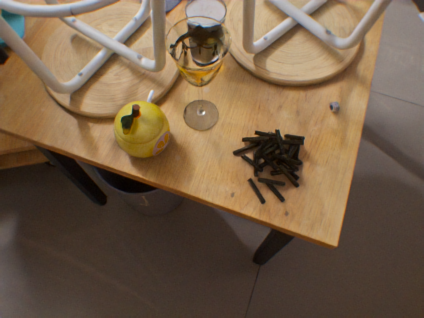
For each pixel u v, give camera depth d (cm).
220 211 135.9
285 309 121.8
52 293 124.8
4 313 122.3
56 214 136.3
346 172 65.0
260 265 127.8
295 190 63.7
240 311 121.8
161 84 71.2
